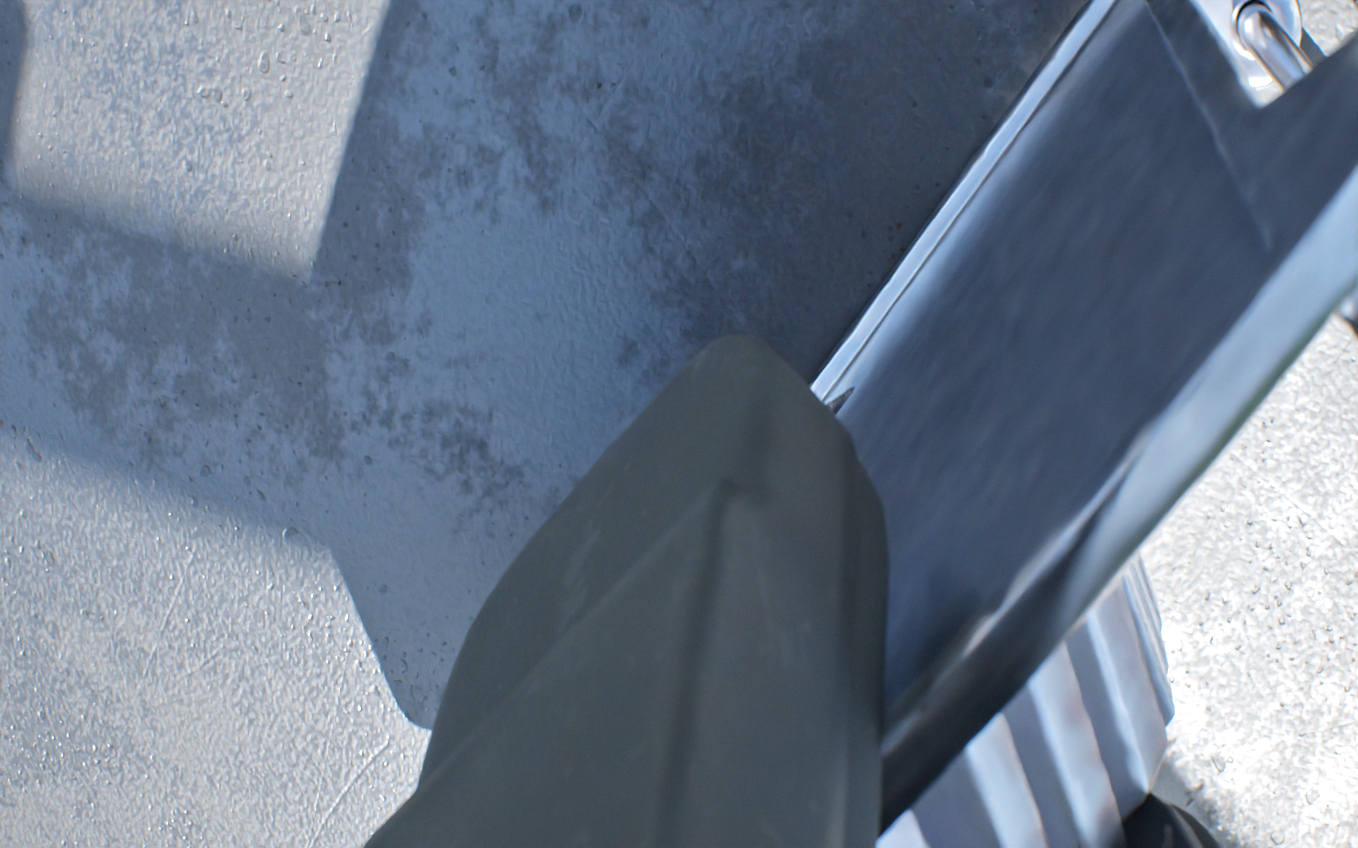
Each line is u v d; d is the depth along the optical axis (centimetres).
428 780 8.5
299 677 16.9
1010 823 8.8
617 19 13.6
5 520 17.1
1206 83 7.9
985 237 11.7
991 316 10.2
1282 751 14.8
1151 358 6.9
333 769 17.2
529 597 9.2
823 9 13.2
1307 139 6.1
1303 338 5.7
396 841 8.4
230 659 17.0
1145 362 7.0
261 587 16.6
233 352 15.6
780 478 7.4
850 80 13.4
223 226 15.1
